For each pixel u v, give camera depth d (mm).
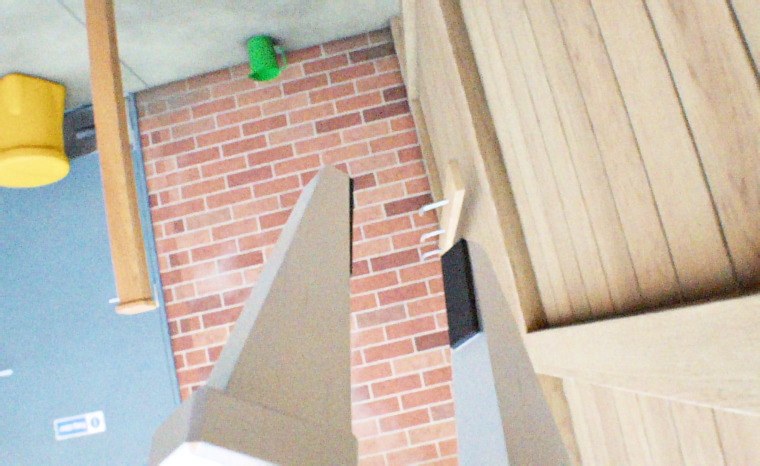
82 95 2977
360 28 2997
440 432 2704
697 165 453
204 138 3009
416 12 2126
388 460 2698
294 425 106
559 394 1130
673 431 616
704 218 460
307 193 159
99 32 2139
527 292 1165
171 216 2952
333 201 155
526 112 943
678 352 452
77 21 2400
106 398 2815
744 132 378
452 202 1474
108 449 2774
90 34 2140
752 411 354
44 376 2852
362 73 3012
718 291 461
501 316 171
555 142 824
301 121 2990
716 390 399
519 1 827
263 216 2922
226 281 2881
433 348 2768
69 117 3071
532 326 1154
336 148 2955
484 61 1168
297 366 117
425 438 2704
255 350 113
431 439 2701
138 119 3051
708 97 413
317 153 2957
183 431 97
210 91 3049
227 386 105
